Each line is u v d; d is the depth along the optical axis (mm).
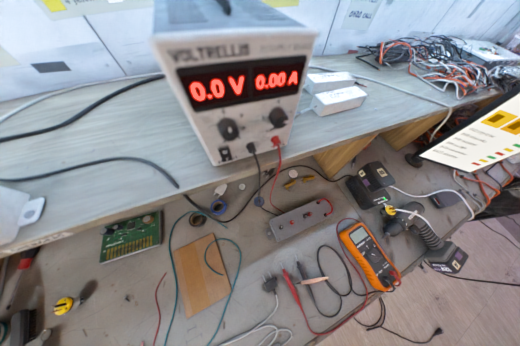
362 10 387
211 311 340
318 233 456
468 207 525
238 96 126
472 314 968
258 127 171
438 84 437
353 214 497
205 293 354
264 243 429
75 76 276
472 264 1155
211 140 159
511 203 858
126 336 302
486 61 517
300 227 423
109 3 221
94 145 213
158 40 78
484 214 1033
